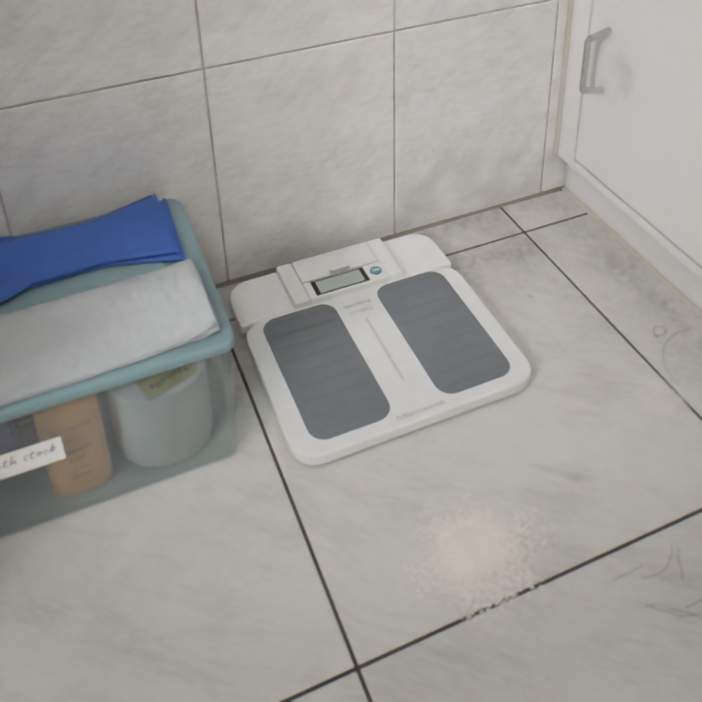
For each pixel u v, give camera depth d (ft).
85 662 2.516
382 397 3.248
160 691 2.444
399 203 4.134
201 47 3.388
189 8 3.294
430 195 4.190
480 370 3.351
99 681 2.470
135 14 3.221
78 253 3.200
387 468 3.067
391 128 3.921
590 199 4.317
